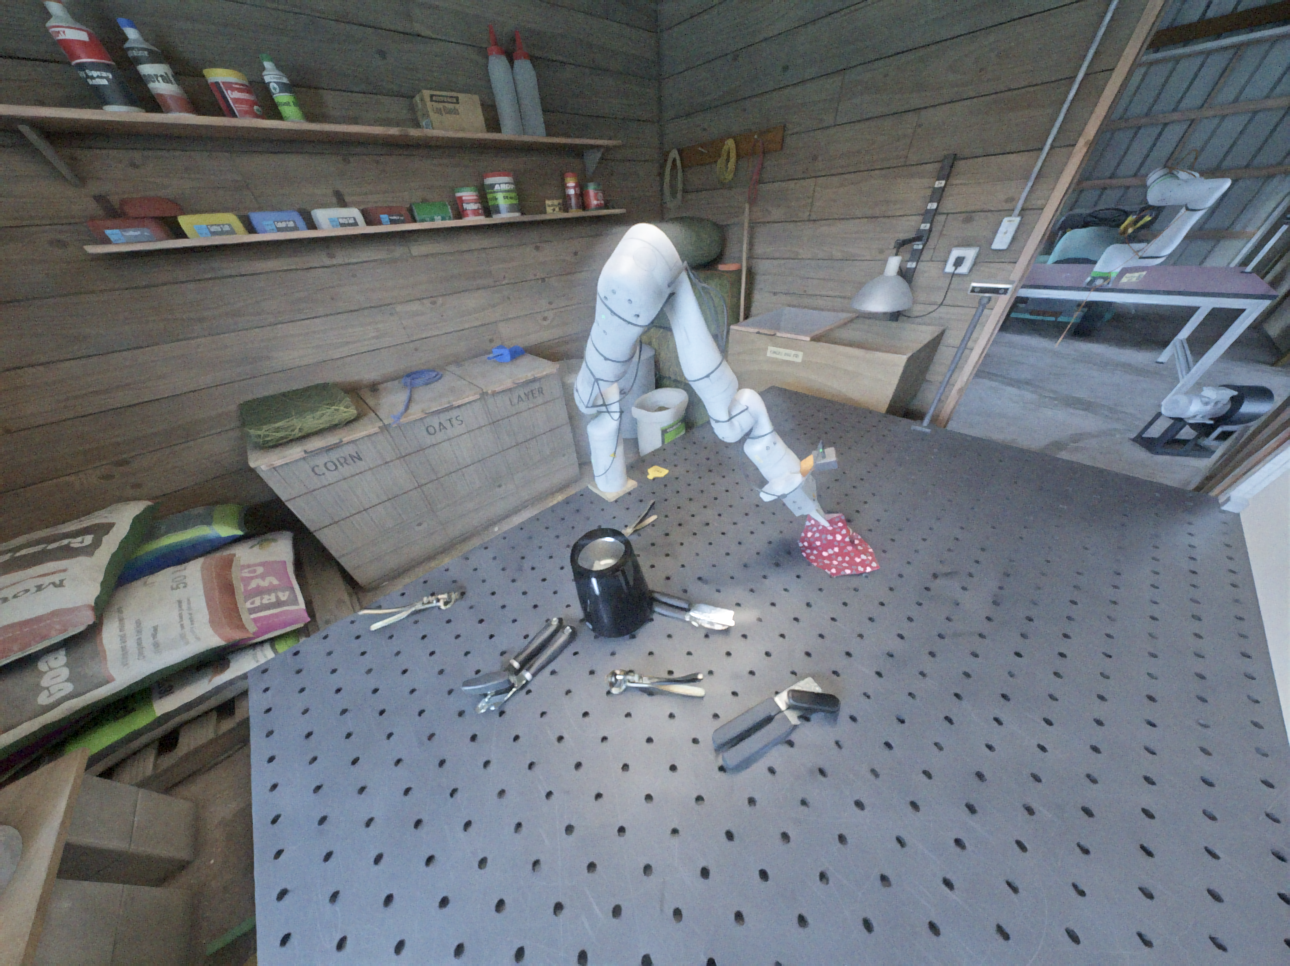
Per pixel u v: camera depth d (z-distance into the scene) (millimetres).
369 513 1653
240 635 1161
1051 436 2498
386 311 1832
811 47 1716
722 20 1903
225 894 991
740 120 2057
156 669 1053
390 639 736
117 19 1052
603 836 480
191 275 1389
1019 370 3416
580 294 2508
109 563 1129
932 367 1967
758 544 875
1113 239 3615
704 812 493
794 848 459
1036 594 720
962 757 522
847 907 418
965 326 1796
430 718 611
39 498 1370
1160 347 3634
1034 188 1456
